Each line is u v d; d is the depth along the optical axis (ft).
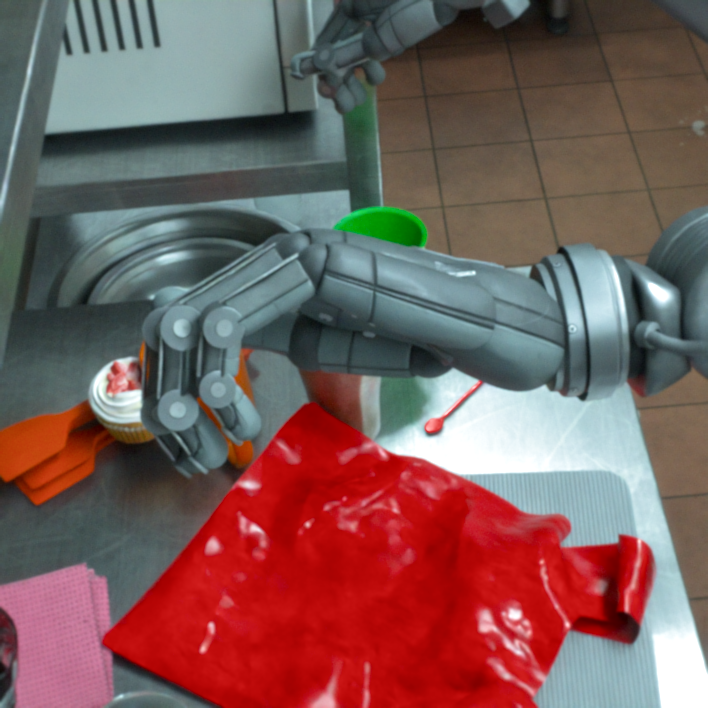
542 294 2.045
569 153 10.077
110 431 4.118
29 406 4.391
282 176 4.607
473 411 4.258
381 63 11.080
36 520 4.054
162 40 4.518
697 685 3.529
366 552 3.847
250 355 4.495
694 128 10.203
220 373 1.968
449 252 9.367
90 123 4.689
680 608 3.699
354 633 3.682
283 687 3.536
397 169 10.065
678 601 3.715
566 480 4.025
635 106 10.447
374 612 3.719
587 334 2.046
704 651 7.021
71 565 3.928
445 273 2.015
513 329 2.008
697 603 7.231
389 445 4.180
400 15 3.628
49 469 4.130
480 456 4.126
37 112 2.379
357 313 1.994
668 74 10.725
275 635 3.675
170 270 6.052
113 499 4.094
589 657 3.595
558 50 11.060
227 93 4.647
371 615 3.715
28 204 2.257
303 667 3.562
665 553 3.831
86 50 4.523
